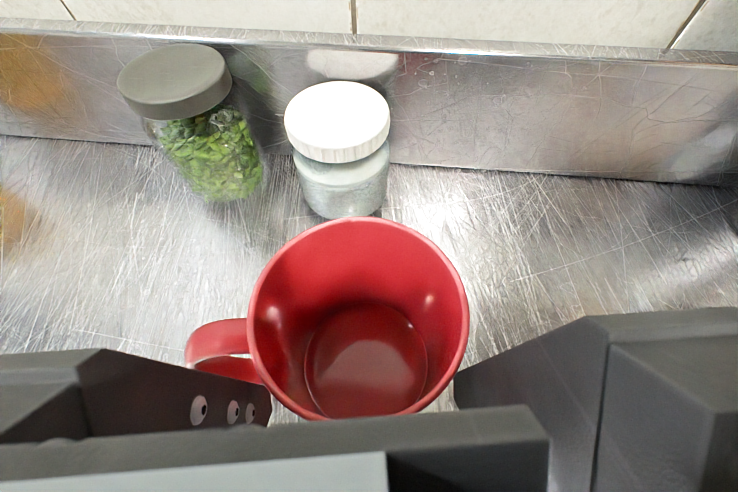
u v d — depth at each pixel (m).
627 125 0.232
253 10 0.213
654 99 0.214
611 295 0.224
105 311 0.220
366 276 0.185
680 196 0.268
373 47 0.206
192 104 0.189
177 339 0.210
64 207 0.267
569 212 0.260
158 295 0.226
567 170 0.273
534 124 0.240
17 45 0.230
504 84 0.216
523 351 0.071
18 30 0.221
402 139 0.264
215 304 0.222
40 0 0.222
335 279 0.180
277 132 0.272
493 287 0.227
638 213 0.259
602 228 0.252
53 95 0.264
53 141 0.308
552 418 0.061
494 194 0.271
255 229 0.254
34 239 0.251
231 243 0.248
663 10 0.190
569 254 0.241
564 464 0.058
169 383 0.063
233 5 0.212
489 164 0.277
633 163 0.260
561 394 0.058
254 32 0.215
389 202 0.267
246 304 0.222
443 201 0.267
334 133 0.198
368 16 0.209
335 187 0.220
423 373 0.195
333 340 0.205
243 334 0.126
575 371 0.054
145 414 0.056
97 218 0.261
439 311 0.154
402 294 0.189
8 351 0.207
